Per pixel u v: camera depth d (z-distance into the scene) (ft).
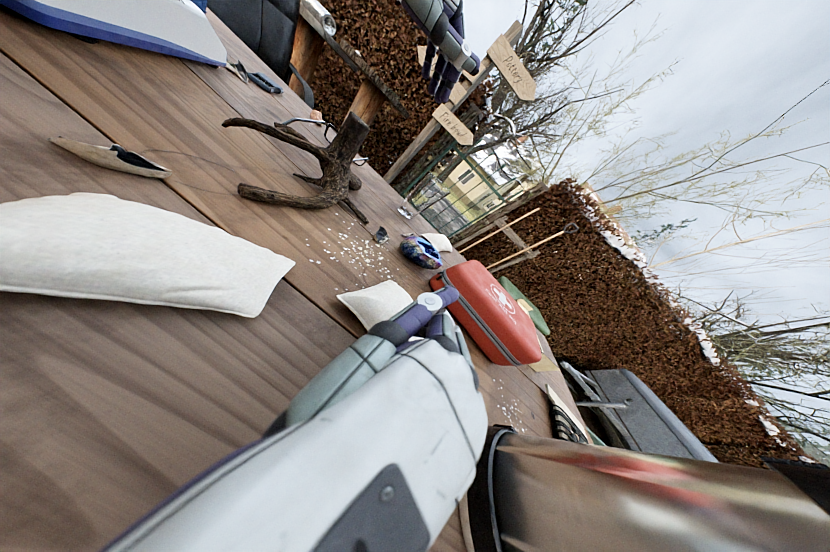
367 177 1.573
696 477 0.310
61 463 0.204
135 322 0.297
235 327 0.376
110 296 0.272
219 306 0.341
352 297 0.550
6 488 0.182
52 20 0.480
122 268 0.266
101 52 0.583
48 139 0.365
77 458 0.211
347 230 0.865
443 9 0.544
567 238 6.212
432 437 0.166
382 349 0.226
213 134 0.682
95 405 0.236
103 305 0.287
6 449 0.192
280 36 3.000
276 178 0.762
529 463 0.429
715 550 0.245
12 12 0.479
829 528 0.225
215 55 0.932
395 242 1.127
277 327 0.425
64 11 0.488
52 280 0.238
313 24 3.644
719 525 0.258
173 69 0.767
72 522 0.191
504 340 0.855
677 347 7.010
